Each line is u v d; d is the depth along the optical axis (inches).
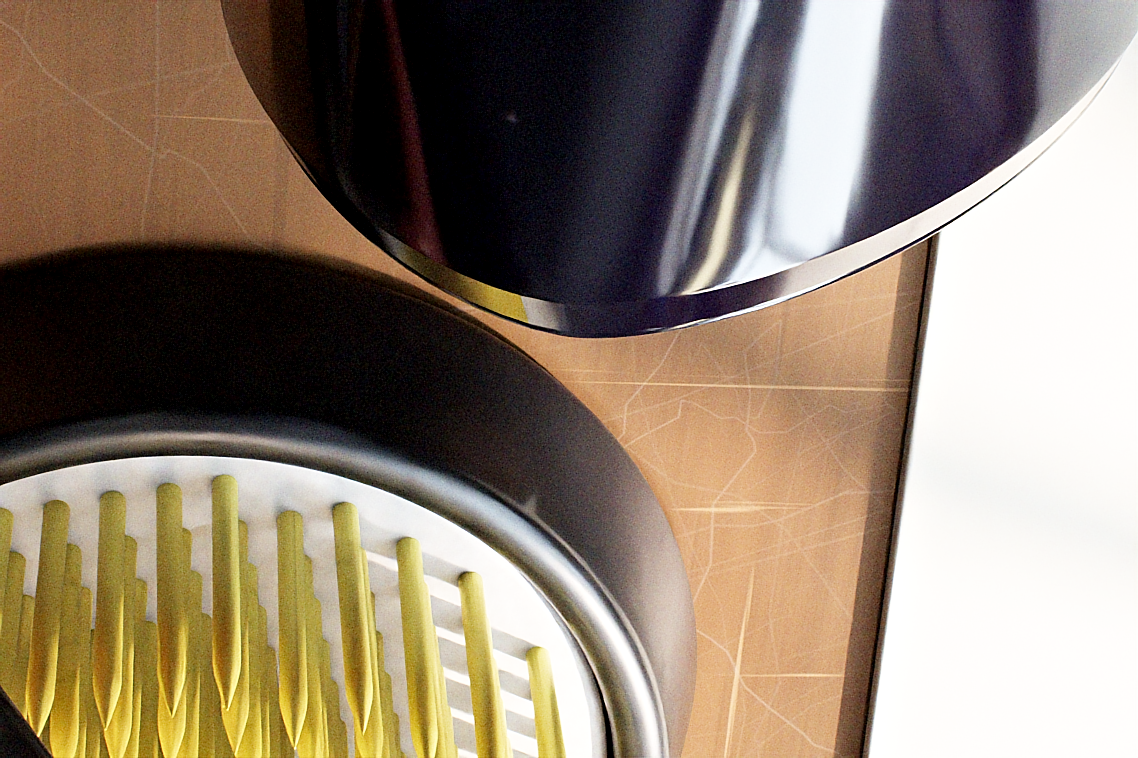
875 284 7.60
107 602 6.87
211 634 7.39
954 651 8.18
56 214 7.28
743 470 7.89
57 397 7.05
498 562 7.42
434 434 7.21
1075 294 7.58
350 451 7.09
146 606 7.40
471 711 7.68
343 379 7.18
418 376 7.29
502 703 7.65
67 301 7.22
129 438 7.01
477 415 7.33
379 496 7.28
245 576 7.12
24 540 7.26
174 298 7.22
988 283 7.54
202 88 7.13
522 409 7.44
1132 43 7.20
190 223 7.33
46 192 7.24
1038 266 7.52
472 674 7.14
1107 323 7.64
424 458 7.15
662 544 7.80
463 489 7.19
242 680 6.81
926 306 7.58
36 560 7.29
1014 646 8.19
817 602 8.15
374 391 7.20
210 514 7.26
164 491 7.18
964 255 7.49
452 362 7.37
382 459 7.11
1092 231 7.48
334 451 7.08
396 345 7.31
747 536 8.01
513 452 7.35
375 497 7.28
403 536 7.35
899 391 7.79
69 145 7.18
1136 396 7.77
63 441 7.00
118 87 7.11
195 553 7.32
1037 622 8.15
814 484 7.93
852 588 8.14
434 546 7.38
